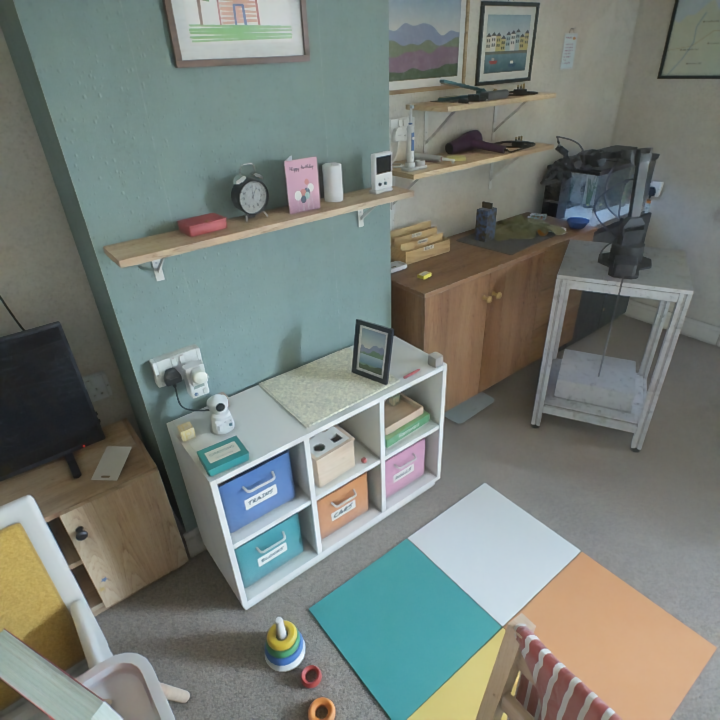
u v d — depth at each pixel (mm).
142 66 1191
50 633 942
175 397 1593
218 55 1277
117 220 1288
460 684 1468
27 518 878
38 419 1486
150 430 1645
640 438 2233
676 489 2079
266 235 1567
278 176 1515
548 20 2373
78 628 899
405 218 2305
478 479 2173
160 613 1701
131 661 813
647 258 2129
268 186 1507
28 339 1386
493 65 2261
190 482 1618
